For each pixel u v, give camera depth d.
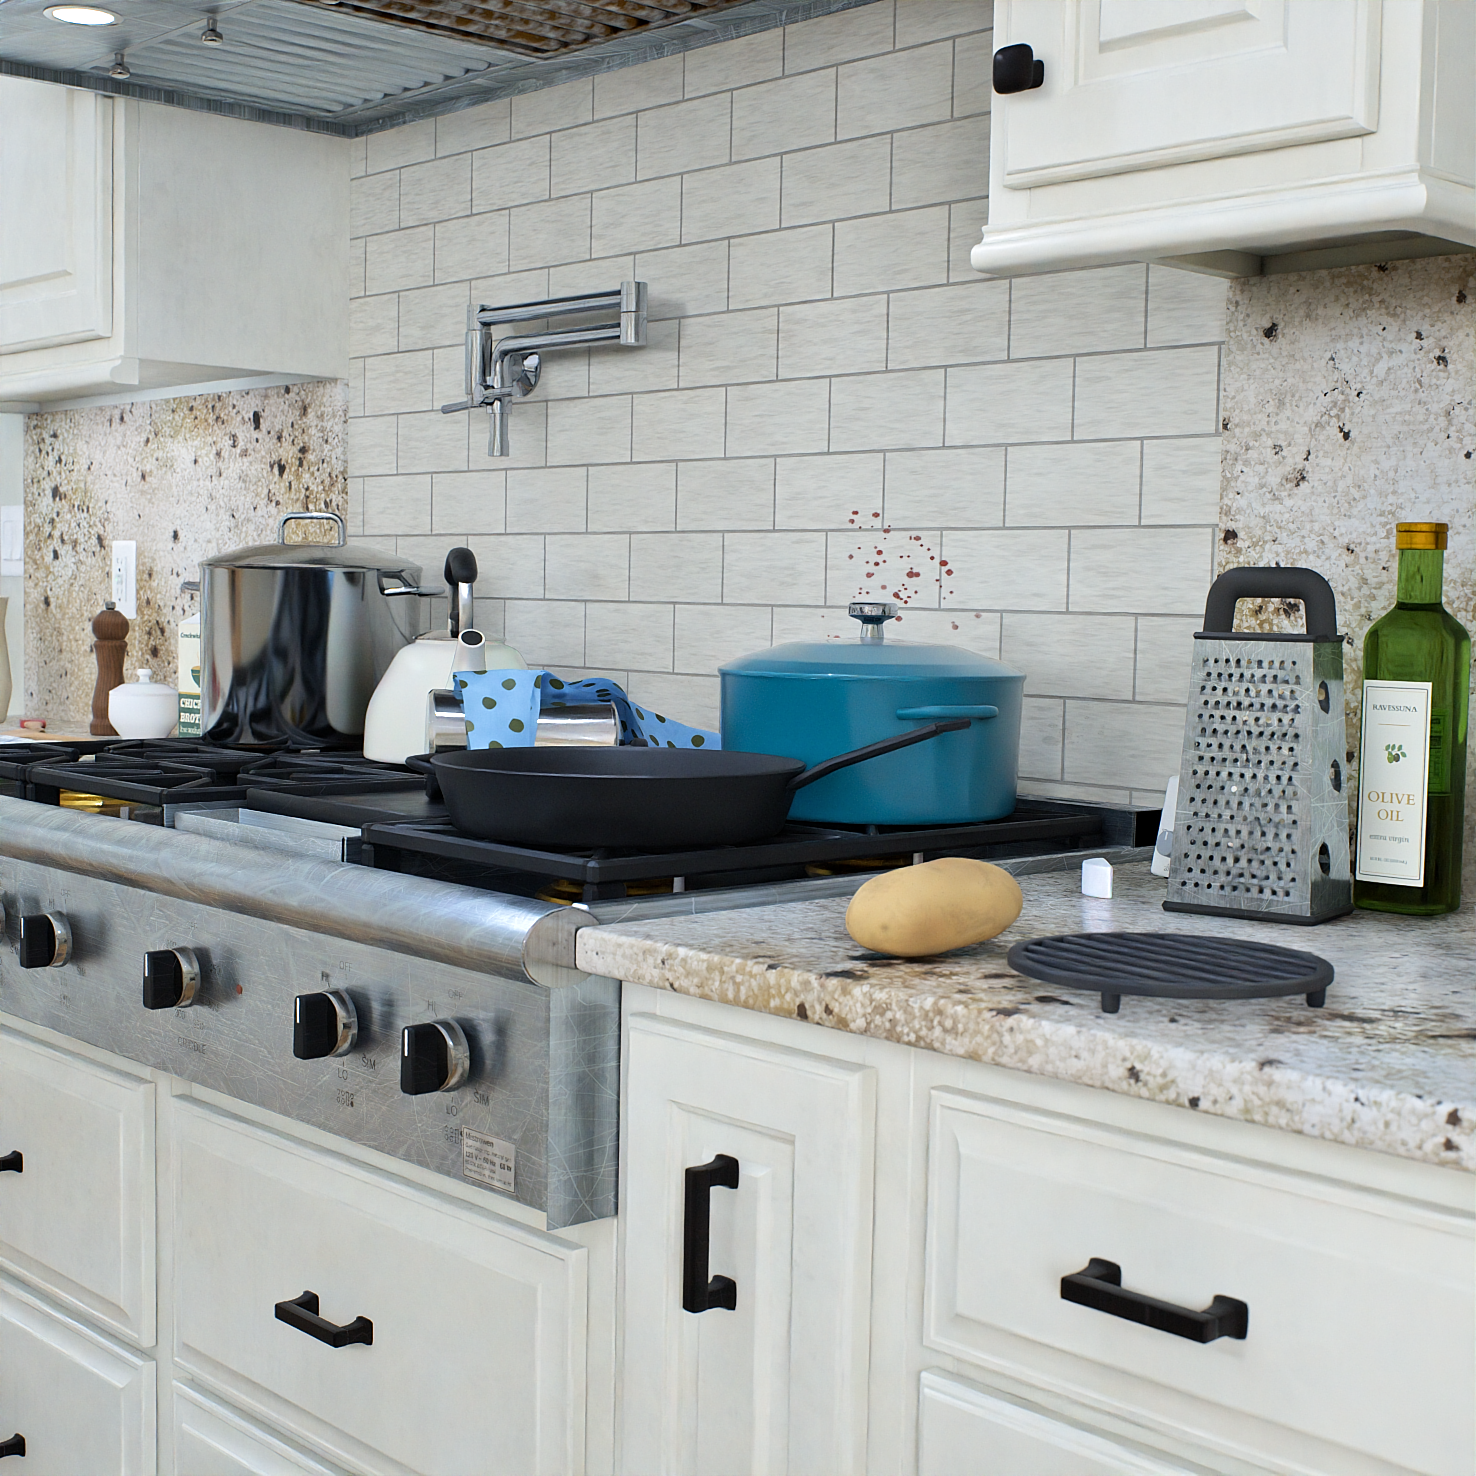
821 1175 1.242
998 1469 1.150
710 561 2.216
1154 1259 1.069
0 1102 2.082
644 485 2.289
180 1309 1.837
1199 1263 1.049
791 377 2.119
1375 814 1.502
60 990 1.887
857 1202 1.230
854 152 2.045
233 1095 1.667
